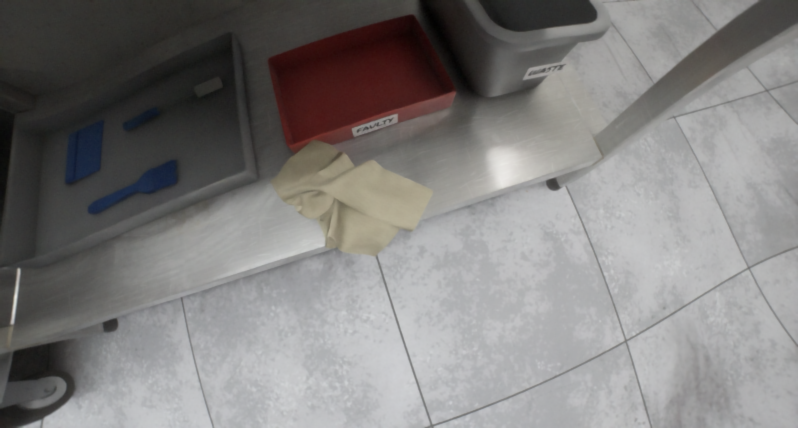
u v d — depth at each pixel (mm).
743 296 575
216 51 489
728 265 594
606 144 430
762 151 672
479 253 609
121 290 395
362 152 446
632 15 786
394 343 568
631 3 802
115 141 457
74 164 440
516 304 584
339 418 534
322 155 442
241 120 421
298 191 403
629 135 379
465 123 457
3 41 434
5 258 371
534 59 374
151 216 405
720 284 585
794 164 661
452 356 562
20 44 441
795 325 558
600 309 578
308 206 402
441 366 557
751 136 683
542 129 455
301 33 505
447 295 590
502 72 390
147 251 411
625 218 625
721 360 542
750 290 578
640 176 649
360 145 448
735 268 592
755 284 582
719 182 647
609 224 622
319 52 474
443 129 454
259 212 425
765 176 652
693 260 599
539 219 625
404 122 457
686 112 698
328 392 546
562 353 559
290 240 415
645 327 566
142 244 413
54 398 490
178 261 407
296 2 528
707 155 666
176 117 464
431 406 539
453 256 608
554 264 602
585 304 582
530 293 589
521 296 588
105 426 512
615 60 734
